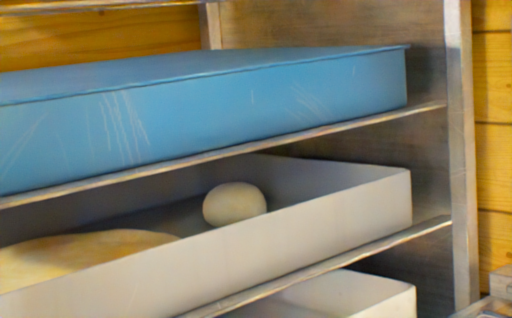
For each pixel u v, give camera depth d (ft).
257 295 2.952
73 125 2.474
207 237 2.858
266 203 4.245
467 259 3.699
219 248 2.899
